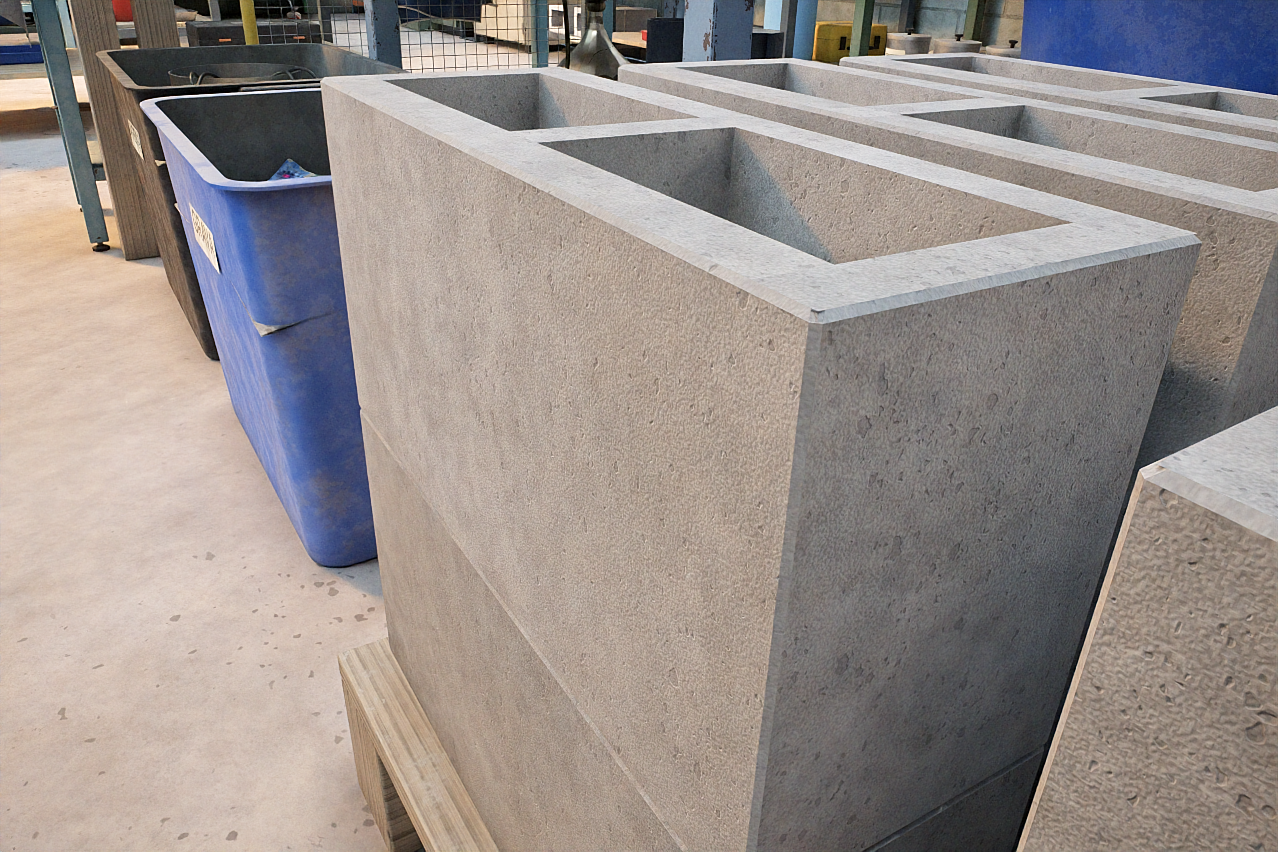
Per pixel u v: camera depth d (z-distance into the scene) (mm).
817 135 364
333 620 874
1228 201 286
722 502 229
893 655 252
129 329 1496
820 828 271
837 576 223
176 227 1280
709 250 221
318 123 1199
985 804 329
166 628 856
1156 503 133
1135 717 144
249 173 1175
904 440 215
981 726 300
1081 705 152
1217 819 136
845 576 225
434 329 399
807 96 461
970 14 3257
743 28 898
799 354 191
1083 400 250
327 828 669
